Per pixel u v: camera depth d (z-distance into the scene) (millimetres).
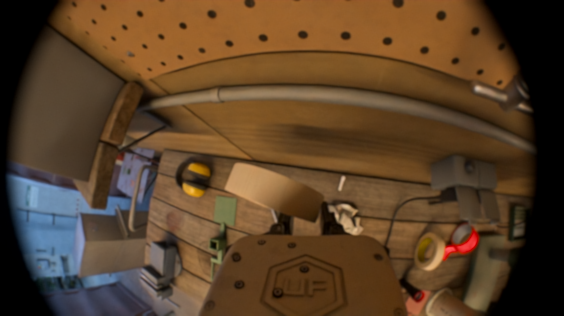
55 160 90
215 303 55
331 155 361
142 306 1379
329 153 351
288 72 143
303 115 219
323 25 69
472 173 160
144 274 453
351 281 59
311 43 84
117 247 845
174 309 1365
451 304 195
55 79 71
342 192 483
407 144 214
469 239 238
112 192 1627
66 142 104
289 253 84
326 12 61
